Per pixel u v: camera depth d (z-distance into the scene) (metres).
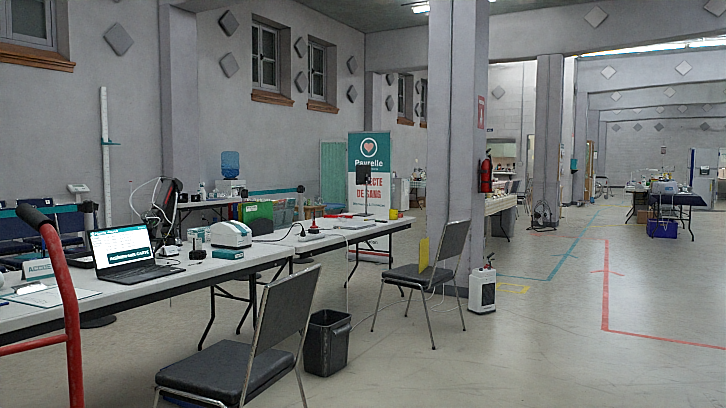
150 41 6.143
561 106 9.129
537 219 9.322
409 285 3.321
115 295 1.887
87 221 3.599
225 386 1.700
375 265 5.790
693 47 11.850
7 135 4.775
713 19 7.692
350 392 2.611
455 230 3.275
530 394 2.591
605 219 10.501
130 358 3.028
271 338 1.704
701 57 12.225
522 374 2.837
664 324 3.706
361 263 5.898
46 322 1.694
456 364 2.977
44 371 2.821
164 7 6.156
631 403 2.487
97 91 5.569
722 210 12.560
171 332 3.496
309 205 7.452
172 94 6.223
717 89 16.480
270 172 8.316
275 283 1.610
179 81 6.308
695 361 3.010
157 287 2.057
